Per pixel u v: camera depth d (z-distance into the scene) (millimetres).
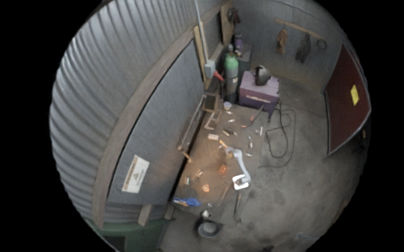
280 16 1929
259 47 2857
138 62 881
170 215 1875
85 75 487
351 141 2176
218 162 1694
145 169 1078
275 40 2512
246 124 1881
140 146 974
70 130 448
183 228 1996
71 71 365
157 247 1628
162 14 891
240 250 1649
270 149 2513
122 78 798
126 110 864
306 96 2971
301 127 2637
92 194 592
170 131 1370
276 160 2418
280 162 2388
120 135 779
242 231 1875
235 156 1218
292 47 2451
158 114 1117
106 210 705
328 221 1349
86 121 572
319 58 2261
